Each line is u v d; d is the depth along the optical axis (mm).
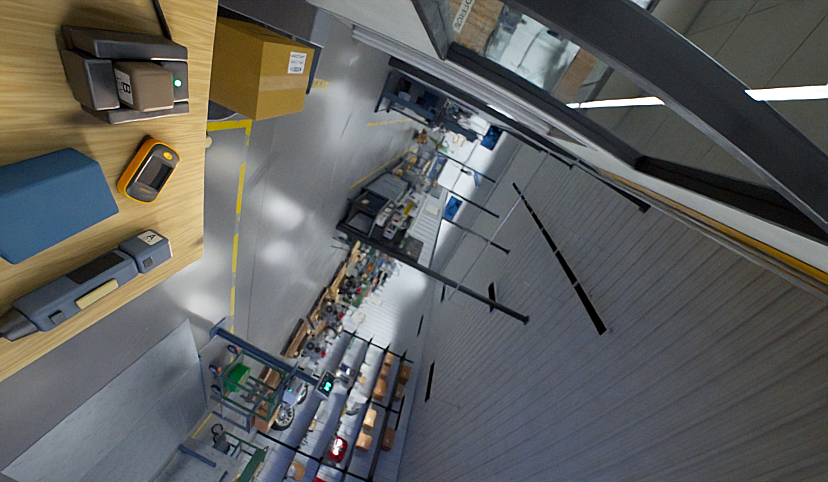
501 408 4857
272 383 5501
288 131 2176
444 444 6152
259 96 824
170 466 2537
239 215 2084
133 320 1442
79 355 1167
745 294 2097
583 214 5340
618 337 3262
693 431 2017
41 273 279
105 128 284
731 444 1727
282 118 2003
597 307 3871
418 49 1406
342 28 2085
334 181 3952
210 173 1567
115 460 1631
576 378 3601
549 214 6805
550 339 4579
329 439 7661
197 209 507
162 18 277
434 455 6266
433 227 7250
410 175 10215
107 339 1305
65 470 1255
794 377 1576
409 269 17337
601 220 4687
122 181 325
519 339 5512
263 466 6476
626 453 2436
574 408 3346
